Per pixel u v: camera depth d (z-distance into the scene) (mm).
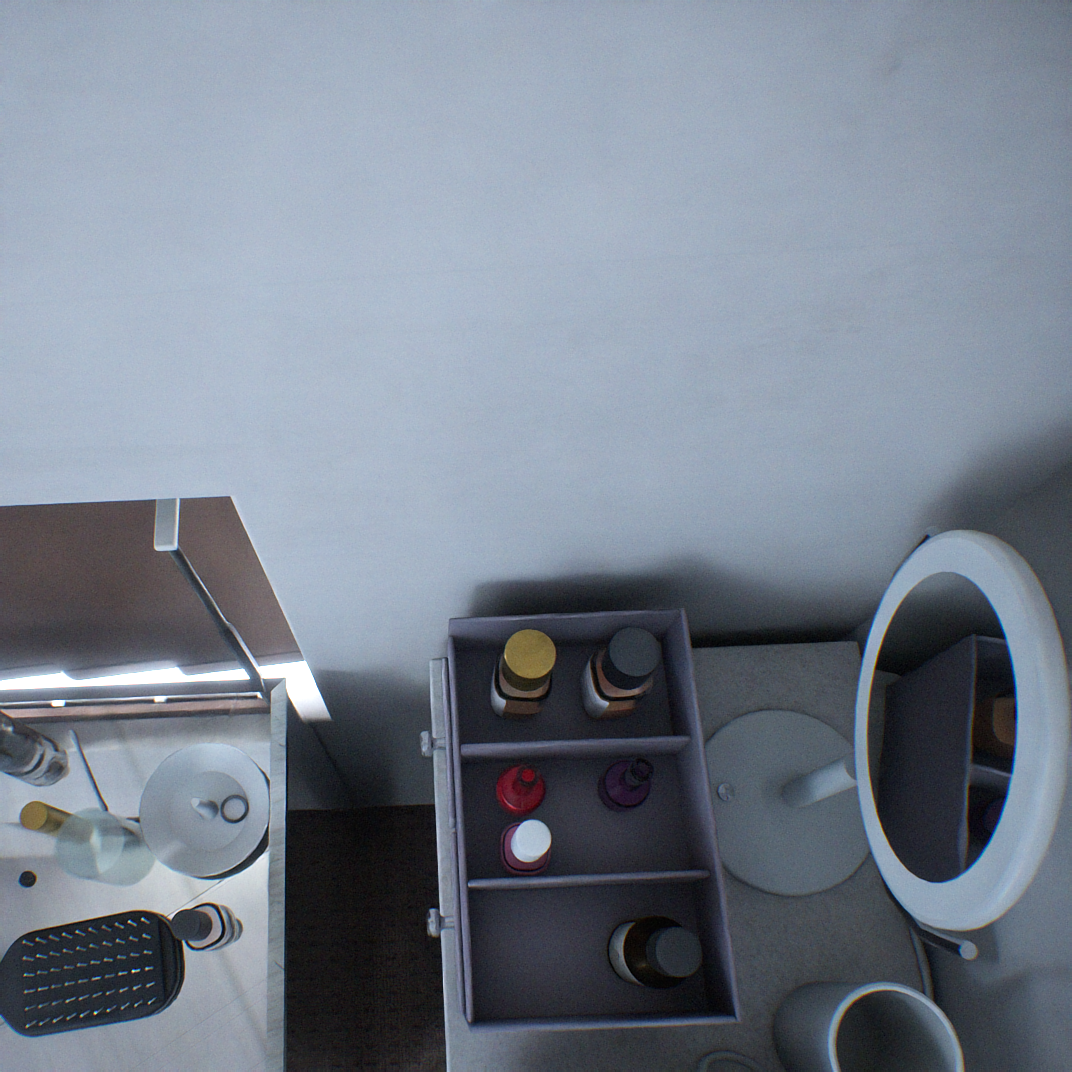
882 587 675
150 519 654
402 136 287
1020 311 380
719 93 277
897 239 338
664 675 660
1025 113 288
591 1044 644
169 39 254
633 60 266
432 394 420
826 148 298
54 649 899
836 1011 552
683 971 493
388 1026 1451
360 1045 1442
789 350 399
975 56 269
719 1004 565
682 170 304
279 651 956
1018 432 473
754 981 656
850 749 695
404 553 584
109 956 703
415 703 933
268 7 247
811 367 412
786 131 291
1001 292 369
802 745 692
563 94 275
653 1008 590
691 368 409
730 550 600
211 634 885
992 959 594
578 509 536
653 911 609
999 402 445
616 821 628
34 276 338
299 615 682
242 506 516
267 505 516
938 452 489
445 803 699
